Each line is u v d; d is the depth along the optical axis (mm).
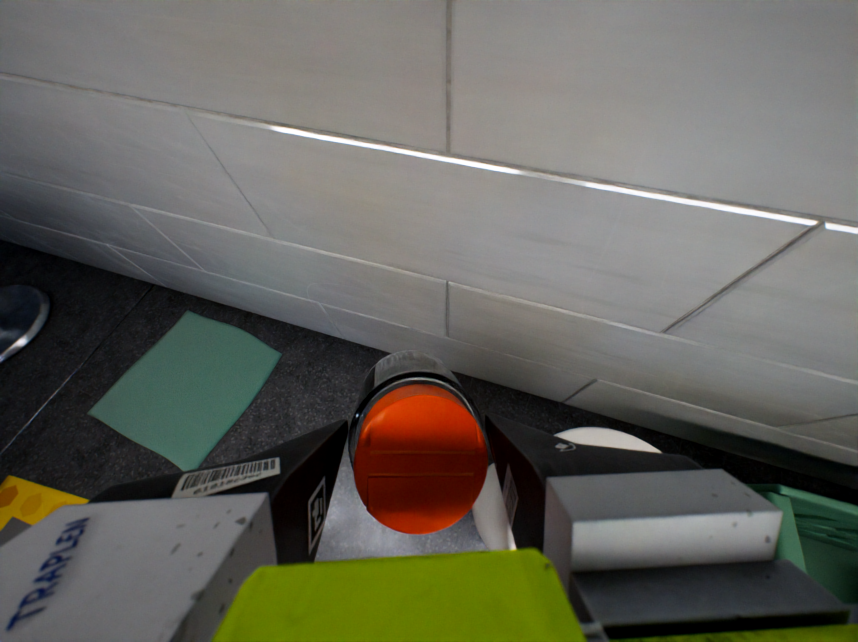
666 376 255
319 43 120
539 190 145
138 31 138
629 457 73
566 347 264
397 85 124
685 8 85
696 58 92
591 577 53
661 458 73
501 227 171
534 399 395
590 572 54
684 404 289
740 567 55
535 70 106
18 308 464
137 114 183
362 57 119
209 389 411
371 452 99
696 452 362
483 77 113
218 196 229
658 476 63
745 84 94
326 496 95
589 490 60
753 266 146
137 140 203
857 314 150
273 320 459
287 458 80
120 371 427
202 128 176
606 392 318
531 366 320
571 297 204
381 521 98
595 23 92
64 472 369
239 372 421
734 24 85
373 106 135
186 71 148
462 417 103
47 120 214
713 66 93
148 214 288
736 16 83
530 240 173
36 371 430
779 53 87
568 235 162
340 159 165
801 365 193
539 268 190
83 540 51
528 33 99
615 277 177
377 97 131
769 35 85
